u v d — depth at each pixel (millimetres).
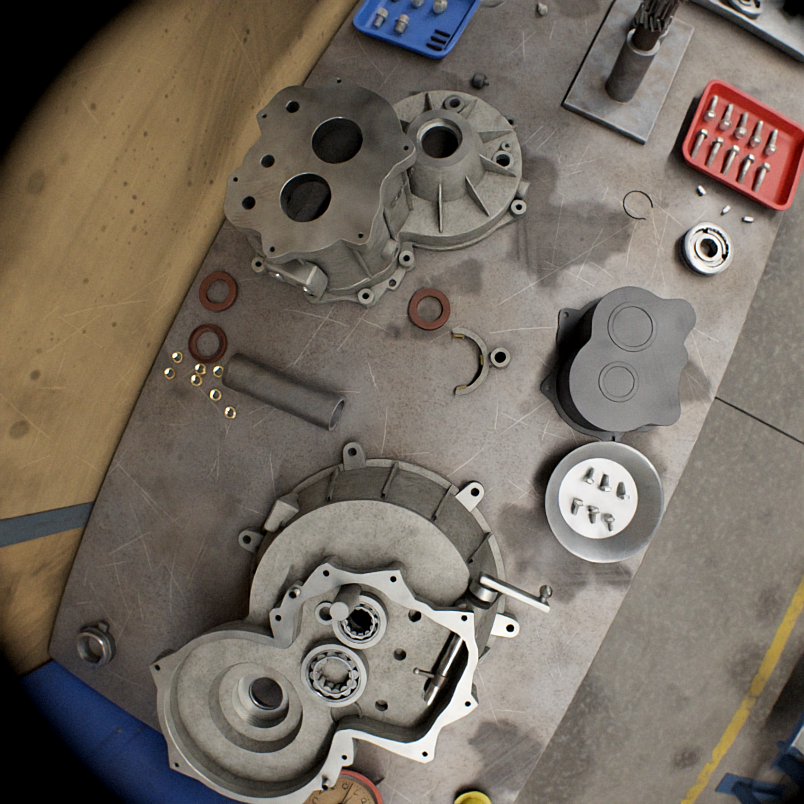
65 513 542
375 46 618
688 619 1363
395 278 592
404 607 488
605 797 1337
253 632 460
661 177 608
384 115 437
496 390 595
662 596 1367
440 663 475
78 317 448
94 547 587
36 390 431
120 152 404
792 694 1348
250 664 500
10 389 396
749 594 1366
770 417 1390
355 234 431
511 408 594
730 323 598
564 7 621
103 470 591
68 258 404
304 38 570
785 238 1417
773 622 1361
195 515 589
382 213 448
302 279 464
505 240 604
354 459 576
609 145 610
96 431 548
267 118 437
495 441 592
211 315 601
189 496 590
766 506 1378
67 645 581
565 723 1350
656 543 1375
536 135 611
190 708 483
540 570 585
